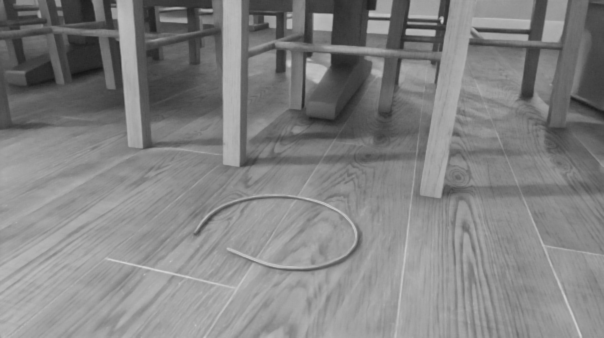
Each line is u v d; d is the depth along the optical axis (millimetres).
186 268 534
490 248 591
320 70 1768
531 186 779
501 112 1237
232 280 515
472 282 522
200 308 469
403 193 741
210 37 2701
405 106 1274
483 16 2936
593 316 473
